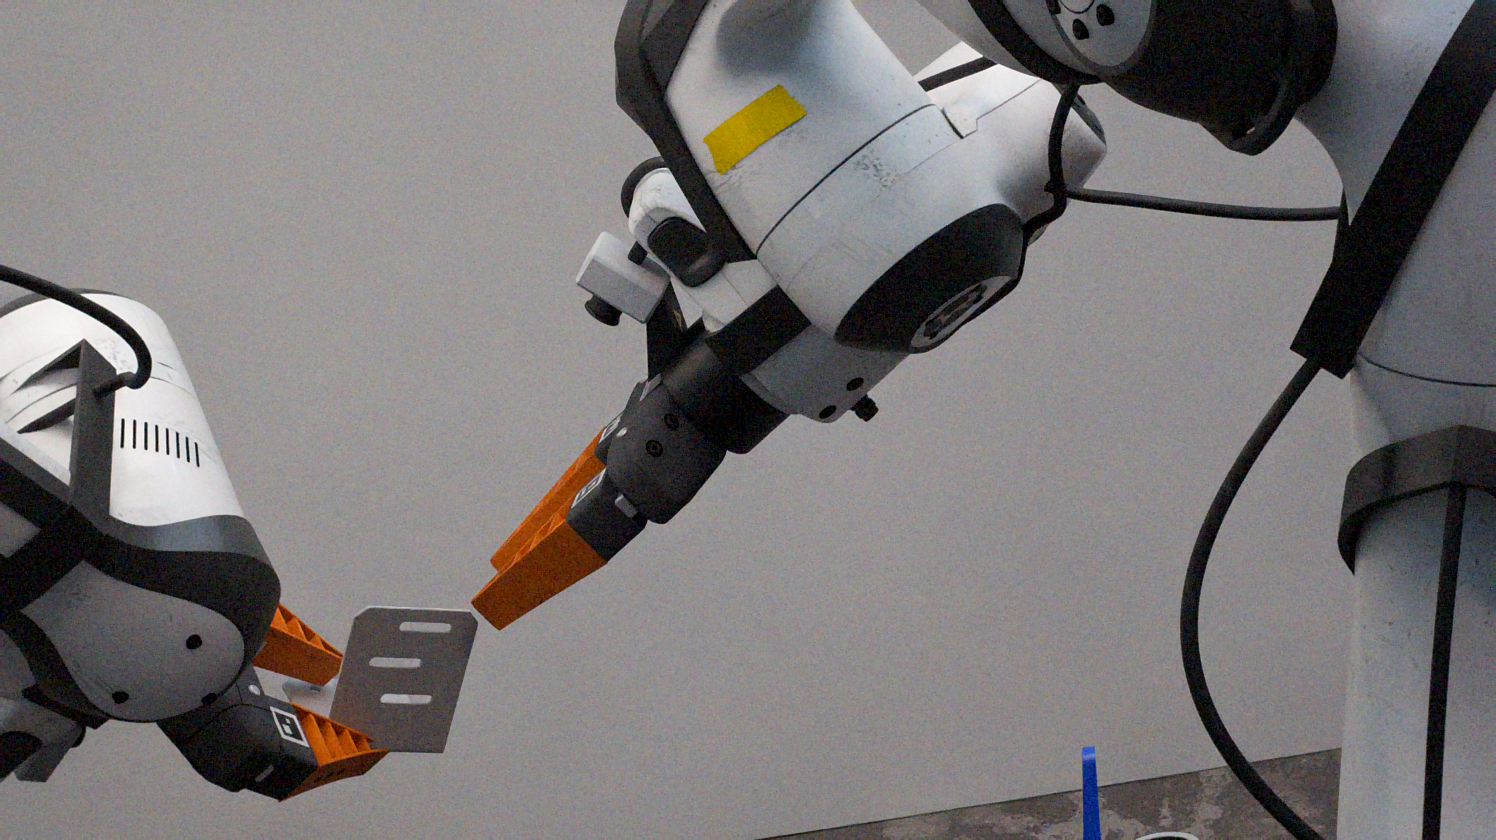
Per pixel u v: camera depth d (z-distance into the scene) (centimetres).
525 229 243.1
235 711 172.5
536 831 253.2
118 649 152.4
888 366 174.3
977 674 250.9
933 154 162.0
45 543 147.9
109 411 154.8
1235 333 245.5
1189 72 124.0
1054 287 244.6
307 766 175.4
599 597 249.2
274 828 252.9
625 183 175.6
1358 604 128.2
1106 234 243.8
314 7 239.4
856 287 161.4
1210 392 246.4
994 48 145.3
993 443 247.1
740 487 247.5
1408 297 122.6
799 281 163.1
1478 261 120.8
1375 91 123.2
